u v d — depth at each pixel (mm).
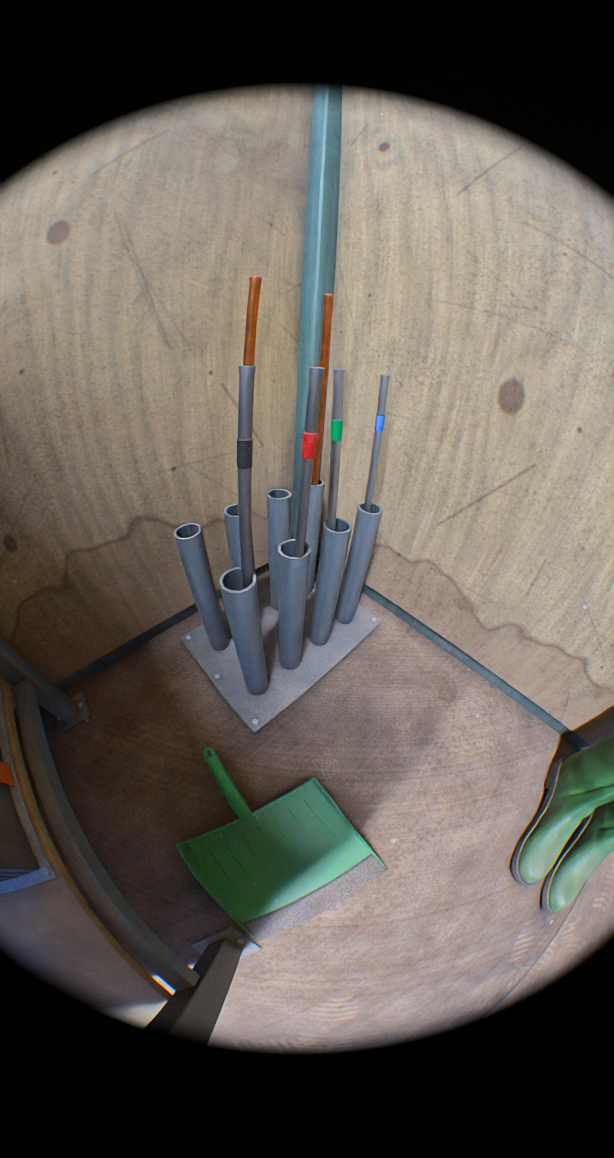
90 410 256
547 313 144
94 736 371
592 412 175
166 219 125
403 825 298
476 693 480
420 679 515
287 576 348
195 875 200
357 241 237
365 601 680
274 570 549
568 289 96
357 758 398
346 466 545
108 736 379
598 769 183
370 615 631
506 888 147
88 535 346
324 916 177
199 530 366
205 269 221
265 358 390
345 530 404
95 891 90
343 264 285
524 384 232
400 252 215
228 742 411
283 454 551
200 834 279
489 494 354
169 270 194
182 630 587
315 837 289
